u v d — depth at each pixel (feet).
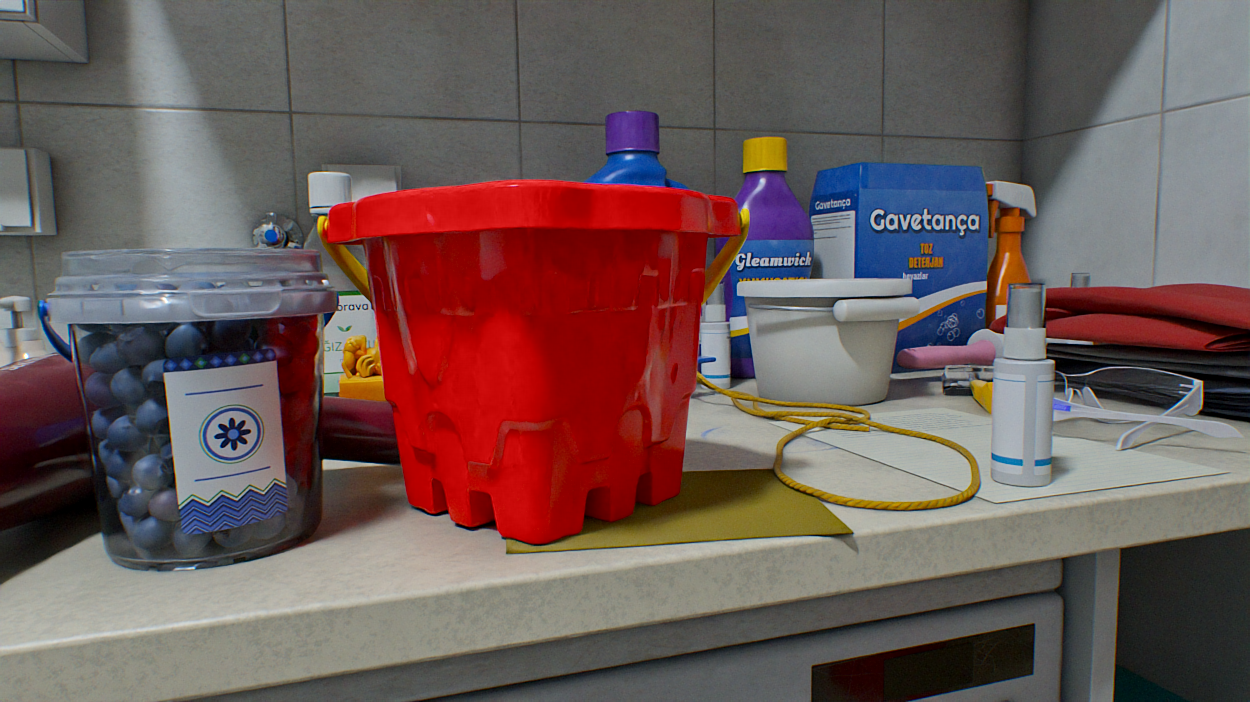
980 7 3.636
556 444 1.142
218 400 1.077
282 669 0.974
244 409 1.098
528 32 3.029
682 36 3.217
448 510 1.362
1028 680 1.538
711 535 1.192
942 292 3.029
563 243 1.091
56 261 2.632
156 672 0.931
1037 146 3.700
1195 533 1.435
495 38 2.994
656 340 1.230
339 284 2.907
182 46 2.684
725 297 2.954
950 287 3.040
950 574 1.275
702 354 2.685
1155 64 3.140
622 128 2.673
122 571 1.105
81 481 1.288
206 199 2.749
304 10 2.787
